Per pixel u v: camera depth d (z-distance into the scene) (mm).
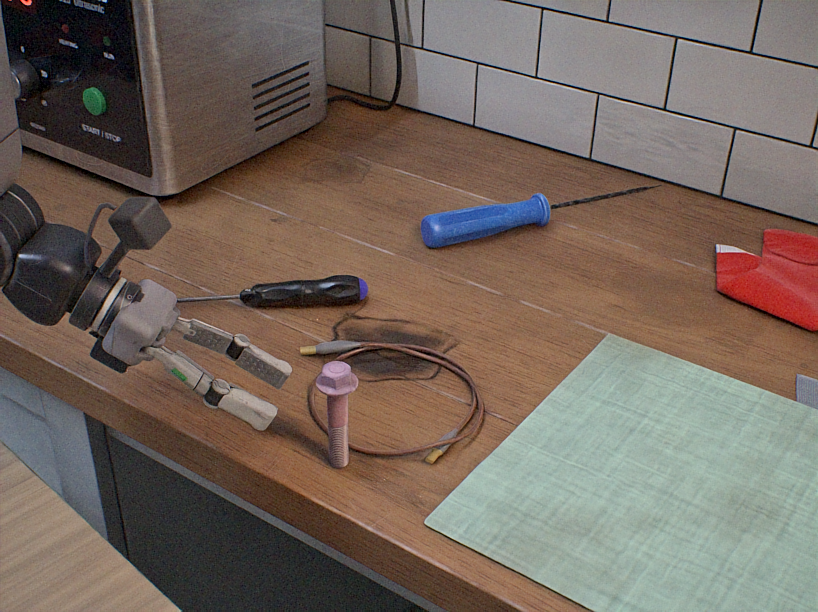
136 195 1065
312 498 703
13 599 741
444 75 1211
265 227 1014
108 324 667
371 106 1263
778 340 870
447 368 828
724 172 1067
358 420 771
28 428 967
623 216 1048
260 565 1195
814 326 871
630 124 1103
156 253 968
